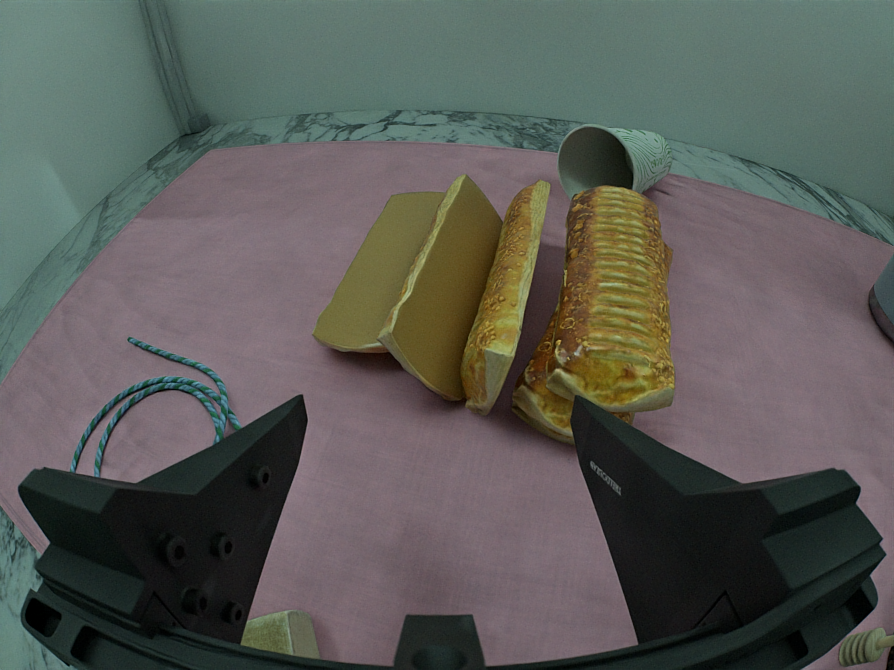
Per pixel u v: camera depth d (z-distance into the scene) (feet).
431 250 0.755
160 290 1.015
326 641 0.486
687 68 1.254
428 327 0.700
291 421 0.365
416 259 0.755
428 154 1.399
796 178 1.370
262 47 1.578
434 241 0.768
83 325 0.950
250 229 1.165
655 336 0.565
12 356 0.892
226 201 1.304
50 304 1.045
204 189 1.396
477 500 0.630
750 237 1.051
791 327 0.814
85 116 1.282
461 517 0.613
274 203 1.253
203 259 1.088
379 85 1.671
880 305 0.757
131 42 1.359
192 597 0.195
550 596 0.521
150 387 0.778
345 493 0.645
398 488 0.649
